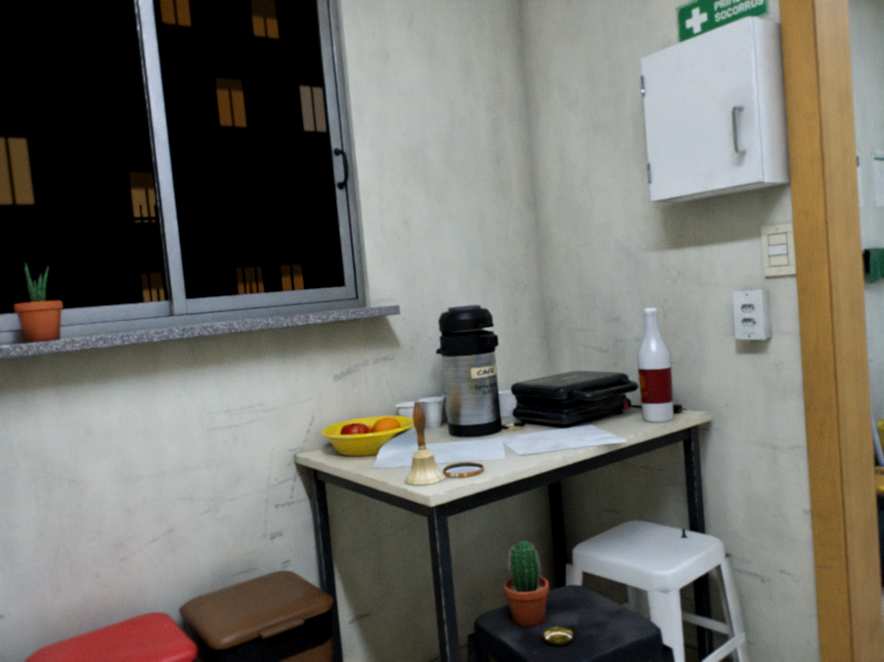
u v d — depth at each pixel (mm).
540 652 1319
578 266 2202
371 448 1702
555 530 2303
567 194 2206
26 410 1476
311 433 1852
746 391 1796
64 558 1515
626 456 1707
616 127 2030
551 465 1520
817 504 1670
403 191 2024
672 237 1921
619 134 2024
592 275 2161
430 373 2074
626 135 2005
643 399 1815
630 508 2140
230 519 1725
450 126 2123
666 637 1603
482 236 2192
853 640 1647
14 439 1463
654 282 1983
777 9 1633
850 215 1652
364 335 1946
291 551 1817
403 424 1855
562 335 2288
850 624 1648
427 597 2062
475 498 1437
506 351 2246
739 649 1771
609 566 1715
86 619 1539
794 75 1606
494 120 2223
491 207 2214
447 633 1387
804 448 1693
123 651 1385
